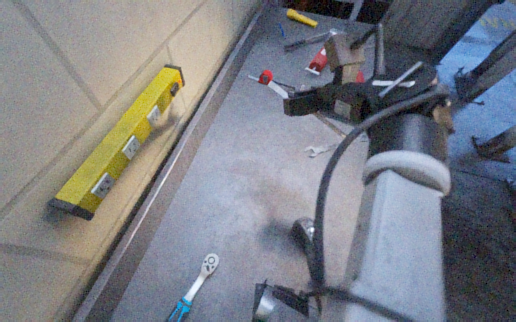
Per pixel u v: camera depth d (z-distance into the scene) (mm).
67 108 282
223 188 613
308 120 764
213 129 725
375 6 1761
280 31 1077
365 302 110
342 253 532
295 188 622
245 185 621
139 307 459
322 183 167
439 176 150
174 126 572
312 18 1162
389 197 149
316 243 156
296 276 502
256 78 868
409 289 117
